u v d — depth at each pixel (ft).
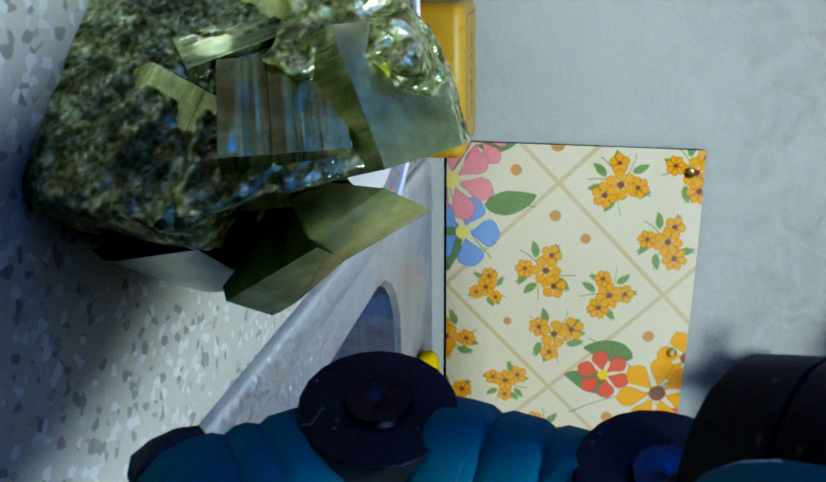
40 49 0.337
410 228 1.360
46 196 0.325
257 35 0.366
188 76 0.351
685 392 1.585
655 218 1.497
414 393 0.171
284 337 0.709
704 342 1.551
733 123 1.436
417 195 1.419
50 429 0.347
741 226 1.480
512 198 1.540
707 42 1.410
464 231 1.575
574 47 1.459
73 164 0.332
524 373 1.628
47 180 0.327
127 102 0.346
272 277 0.364
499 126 1.522
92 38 0.363
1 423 0.310
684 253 1.503
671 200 1.483
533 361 1.617
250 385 0.622
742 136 1.439
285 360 0.707
